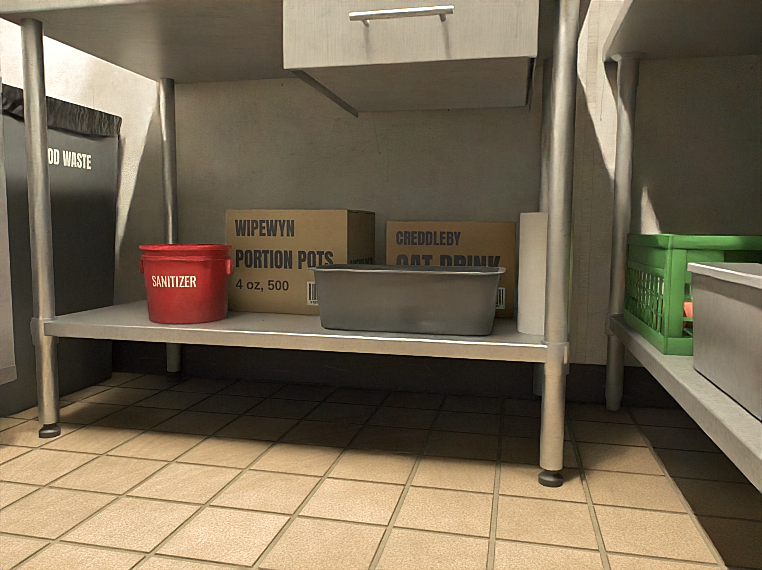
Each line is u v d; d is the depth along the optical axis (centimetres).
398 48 103.0
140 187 182.2
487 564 82.2
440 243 137.2
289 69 108.0
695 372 89.9
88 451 121.8
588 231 155.2
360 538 88.4
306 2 105.7
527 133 156.5
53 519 93.5
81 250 163.5
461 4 100.1
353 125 166.3
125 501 99.8
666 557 83.9
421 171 163.4
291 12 106.5
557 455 106.0
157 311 124.8
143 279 184.8
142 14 118.6
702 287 85.8
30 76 122.2
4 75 189.1
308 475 111.1
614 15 149.5
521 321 117.2
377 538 88.5
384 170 165.6
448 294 112.4
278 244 139.2
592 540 88.3
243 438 130.3
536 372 154.1
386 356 169.4
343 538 88.4
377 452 122.4
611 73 150.9
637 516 95.9
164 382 176.2
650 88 149.2
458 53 100.9
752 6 112.1
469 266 128.1
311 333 115.0
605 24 150.2
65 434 131.8
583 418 145.4
